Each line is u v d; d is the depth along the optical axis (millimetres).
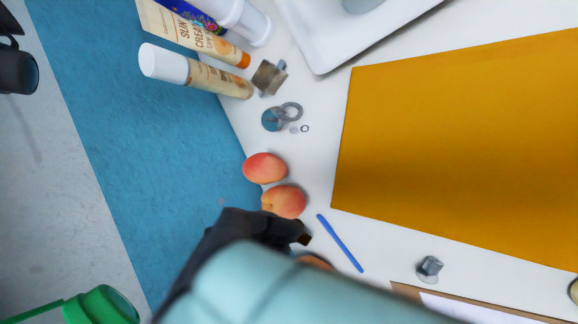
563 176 145
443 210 197
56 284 154
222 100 389
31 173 168
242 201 338
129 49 295
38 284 148
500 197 169
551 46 136
